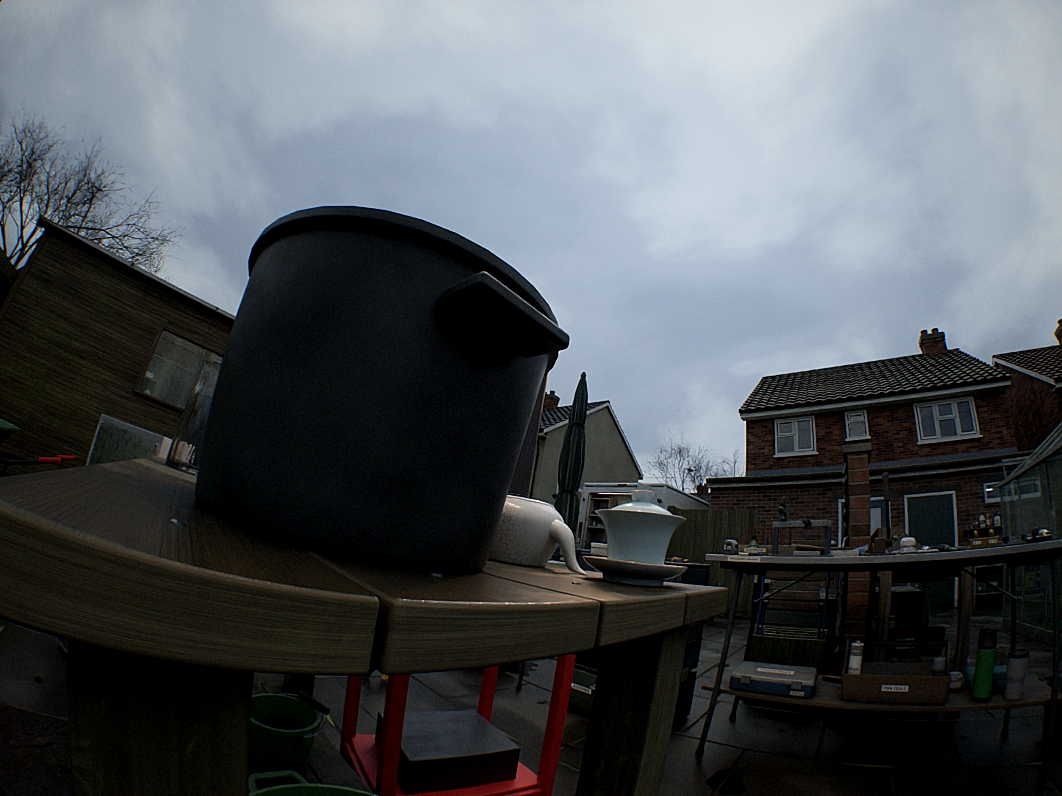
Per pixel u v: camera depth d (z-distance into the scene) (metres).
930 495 5.360
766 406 10.921
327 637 0.102
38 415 1.512
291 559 0.138
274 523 0.181
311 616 0.100
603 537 8.402
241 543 0.133
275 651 0.089
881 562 1.067
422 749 0.719
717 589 0.378
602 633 0.213
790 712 1.540
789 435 10.530
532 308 0.237
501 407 0.273
